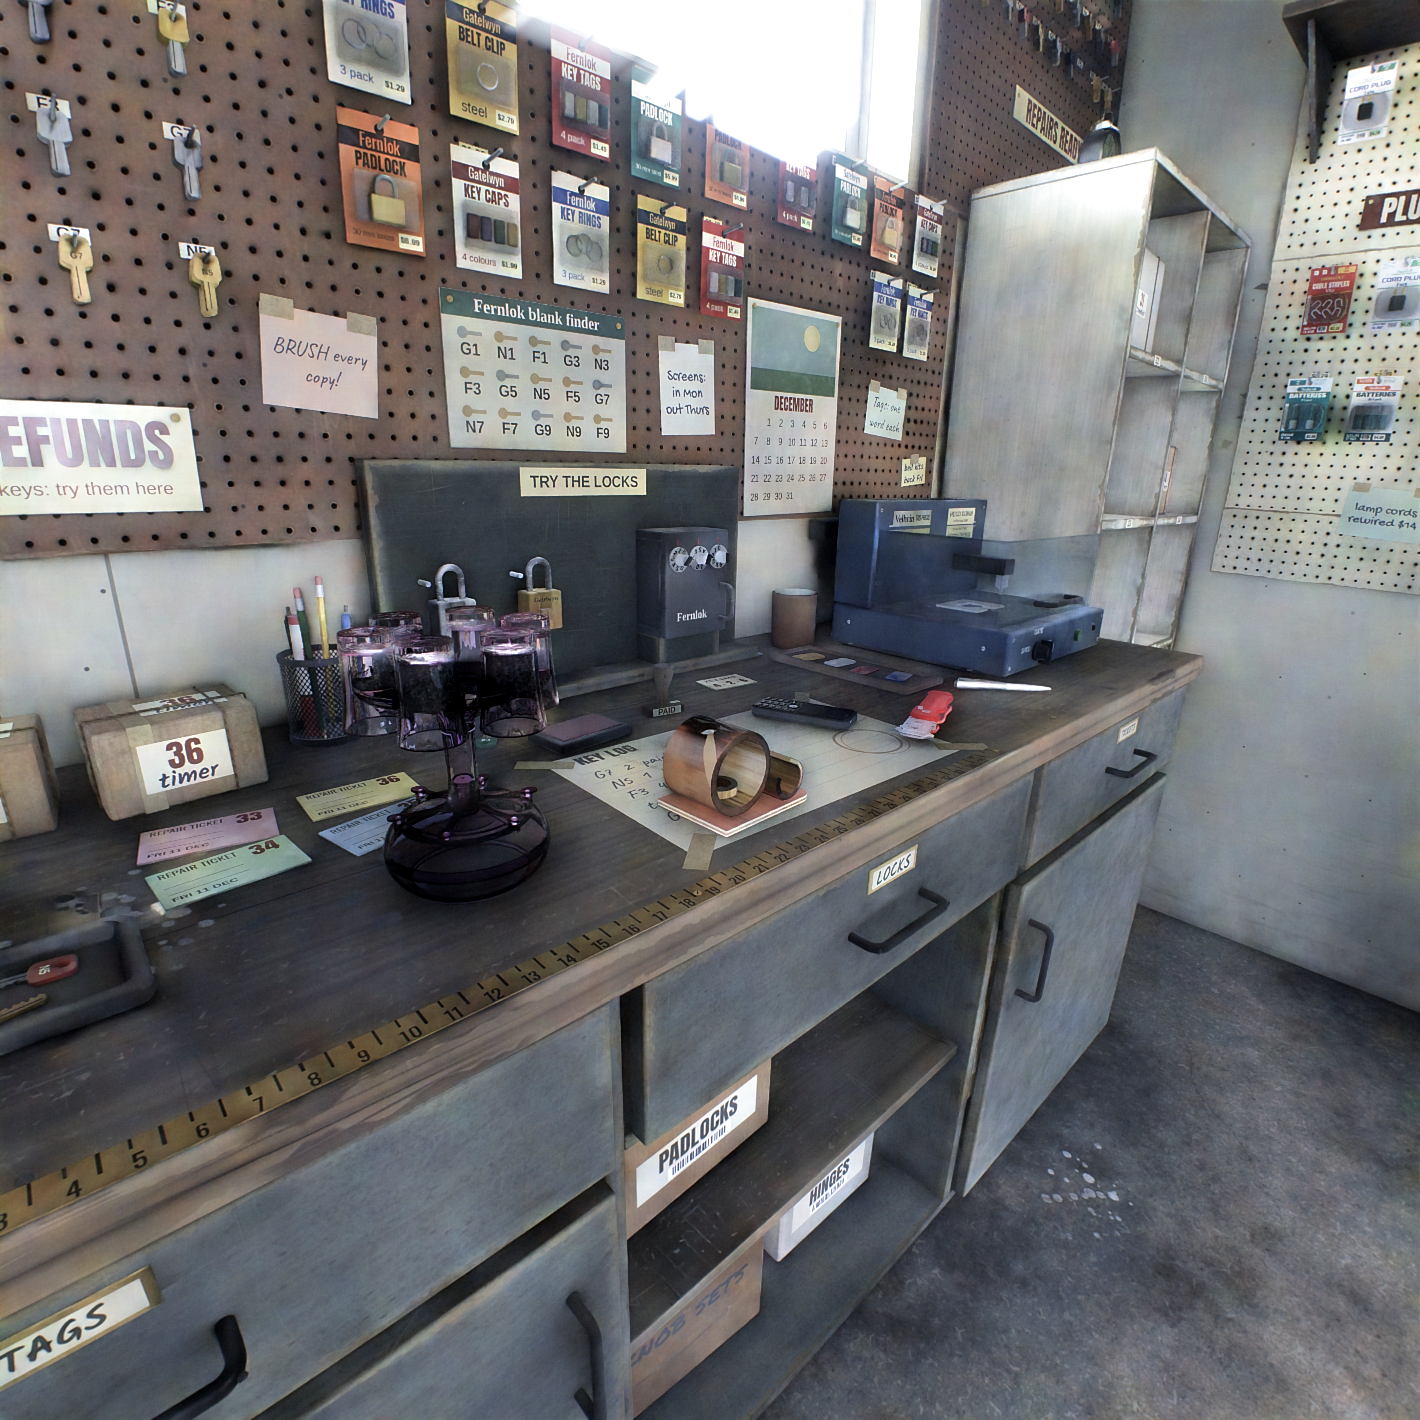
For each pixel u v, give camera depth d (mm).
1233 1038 1687
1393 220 1504
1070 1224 1255
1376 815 1758
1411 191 1473
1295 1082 1558
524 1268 508
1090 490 1448
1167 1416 977
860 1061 1060
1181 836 2103
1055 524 1511
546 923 506
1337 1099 1511
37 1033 381
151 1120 342
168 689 792
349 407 827
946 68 1354
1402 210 1490
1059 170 1363
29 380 640
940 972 1094
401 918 507
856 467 1461
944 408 1651
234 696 710
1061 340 1427
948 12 1321
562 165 920
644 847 611
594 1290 570
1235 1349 1057
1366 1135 1422
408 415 873
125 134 640
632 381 1070
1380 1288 1135
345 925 497
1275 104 1614
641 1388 878
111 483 698
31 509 662
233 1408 378
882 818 675
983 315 1527
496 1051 433
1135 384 1639
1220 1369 1032
